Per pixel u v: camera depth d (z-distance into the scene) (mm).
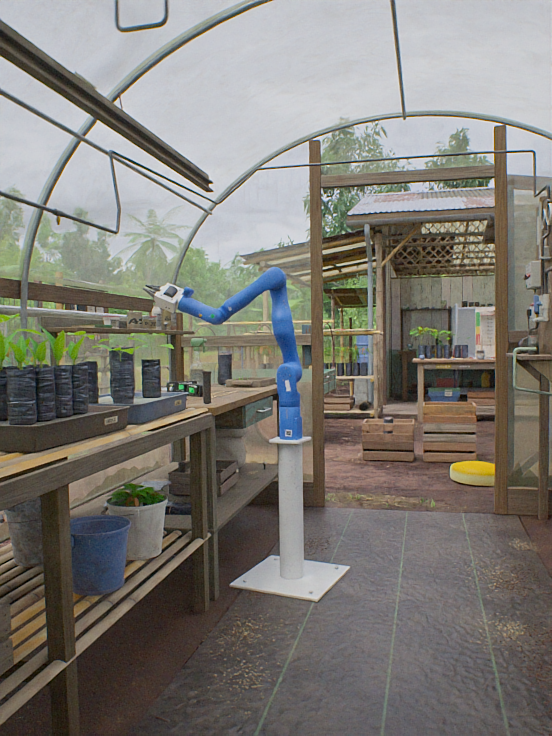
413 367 11766
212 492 2555
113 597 1880
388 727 1692
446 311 11576
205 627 2331
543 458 3624
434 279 11596
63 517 1494
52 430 1543
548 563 2923
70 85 2112
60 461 1488
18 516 2109
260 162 4028
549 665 1993
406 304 11584
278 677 1967
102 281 9601
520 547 3161
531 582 2697
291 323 2760
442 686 1892
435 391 8263
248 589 2682
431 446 5421
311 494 4050
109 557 1895
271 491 4110
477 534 3395
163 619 2403
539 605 2458
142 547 2204
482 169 3708
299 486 2758
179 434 2165
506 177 3679
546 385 3600
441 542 3273
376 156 28034
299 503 2760
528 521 3613
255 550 3204
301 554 2779
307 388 6398
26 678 1536
